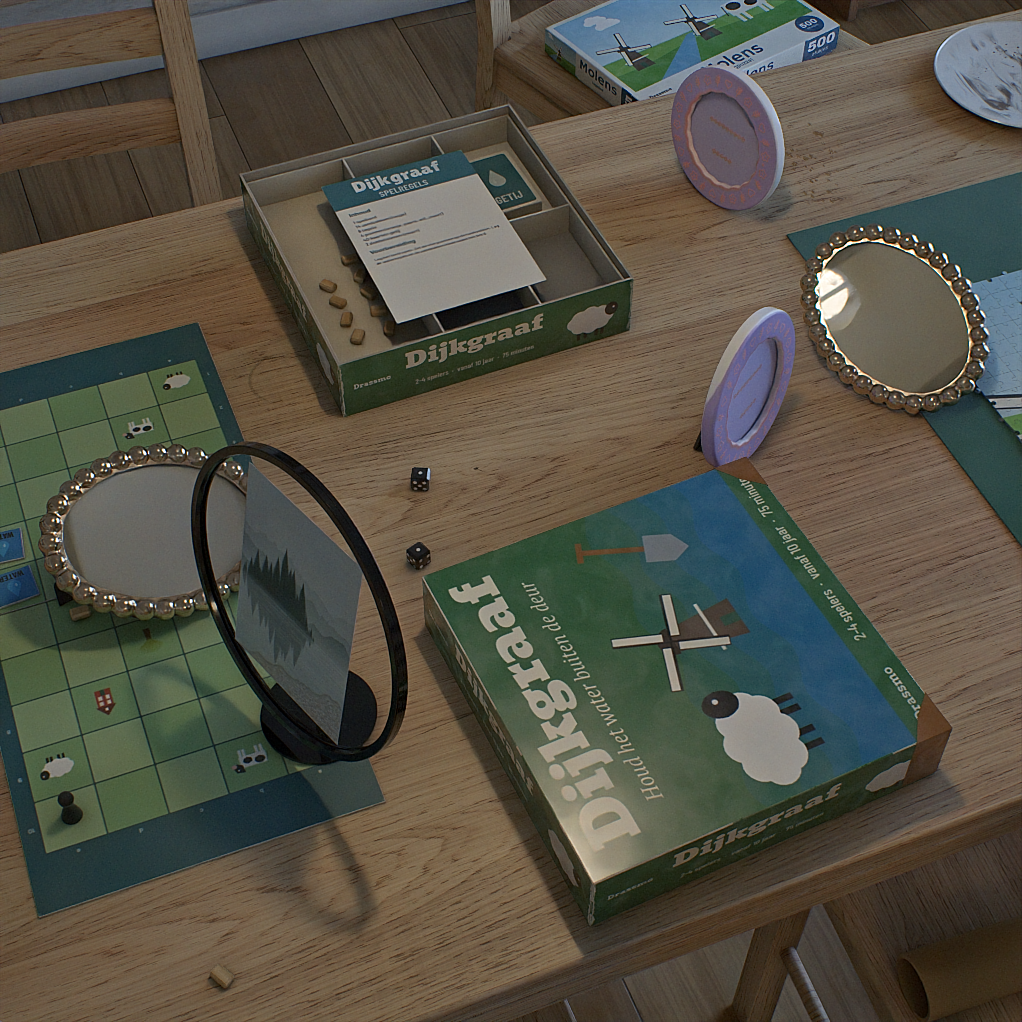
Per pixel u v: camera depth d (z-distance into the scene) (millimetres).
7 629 1351
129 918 1190
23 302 1604
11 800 1252
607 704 1232
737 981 1953
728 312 1597
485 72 2428
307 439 1490
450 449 1482
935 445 1486
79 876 1208
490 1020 1184
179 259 1645
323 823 1239
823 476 1462
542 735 1214
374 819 1242
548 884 1208
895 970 1479
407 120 3014
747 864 1218
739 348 1366
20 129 1852
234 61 3130
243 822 1237
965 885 1532
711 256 1649
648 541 1332
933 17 3227
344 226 1589
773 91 1825
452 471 1465
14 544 1405
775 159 1605
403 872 1214
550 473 1464
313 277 1592
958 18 3225
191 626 1353
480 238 1578
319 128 2998
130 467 1359
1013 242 1660
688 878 1202
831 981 1953
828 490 1452
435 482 1457
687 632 1274
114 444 1482
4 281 1624
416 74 3104
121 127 1883
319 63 3126
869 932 1502
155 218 1685
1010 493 1447
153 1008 1146
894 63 1858
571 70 2329
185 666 1328
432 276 1544
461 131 1693
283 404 1517
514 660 1257
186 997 1152
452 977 1161
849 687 1242
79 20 1796
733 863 1219
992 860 1549
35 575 1387
